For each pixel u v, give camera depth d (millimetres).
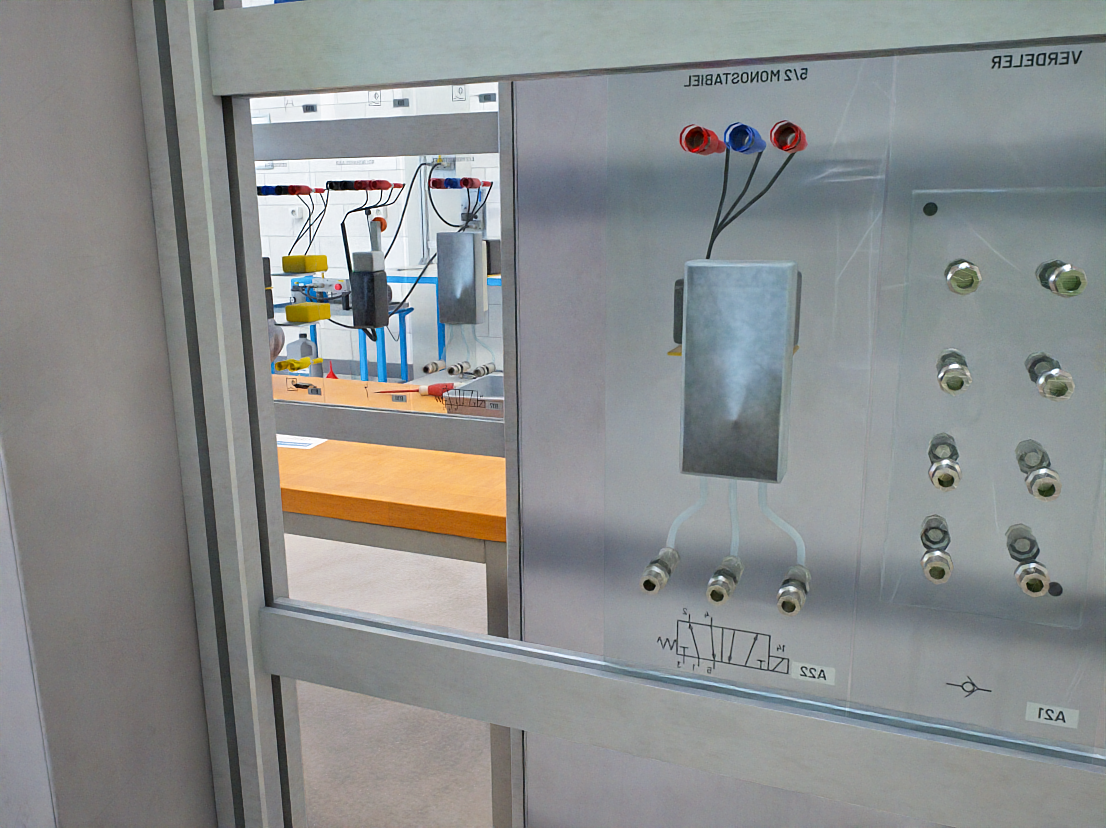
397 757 1926
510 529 994
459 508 1141
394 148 960
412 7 408
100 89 444
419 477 1276
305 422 1082
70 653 453
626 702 443
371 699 2156
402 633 493
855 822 860
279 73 442
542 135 832
